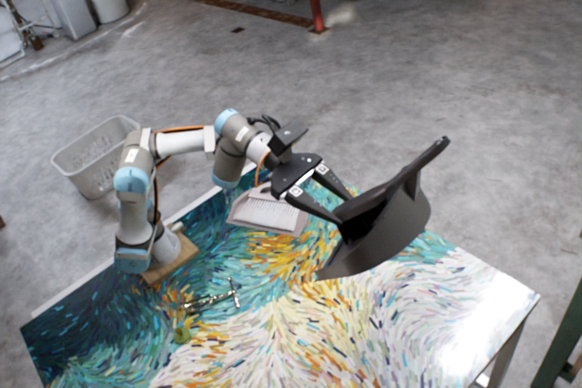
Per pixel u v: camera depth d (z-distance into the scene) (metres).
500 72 3.102
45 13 5.680
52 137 3.592
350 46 3.766
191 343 1.111
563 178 2.261
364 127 2.891
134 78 4.101
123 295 1.262
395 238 0.742
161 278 1.272
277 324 1.111
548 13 3.694
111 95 3.935
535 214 2.128
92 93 4.057
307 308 1.130
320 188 1.445
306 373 1.002
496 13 3.826
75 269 2.418
